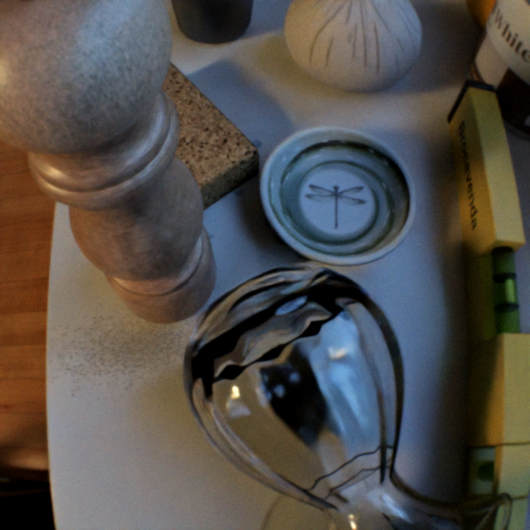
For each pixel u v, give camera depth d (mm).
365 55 275
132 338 265
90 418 248
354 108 328
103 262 188
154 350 263
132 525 226
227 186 288
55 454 239
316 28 276
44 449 934
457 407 251
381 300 275
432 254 286
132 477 236
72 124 103
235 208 296
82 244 187
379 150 289
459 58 353
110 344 264
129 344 264
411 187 276
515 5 244
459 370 259
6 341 1023
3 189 1177
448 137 320
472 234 272
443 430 246
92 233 178
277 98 330
